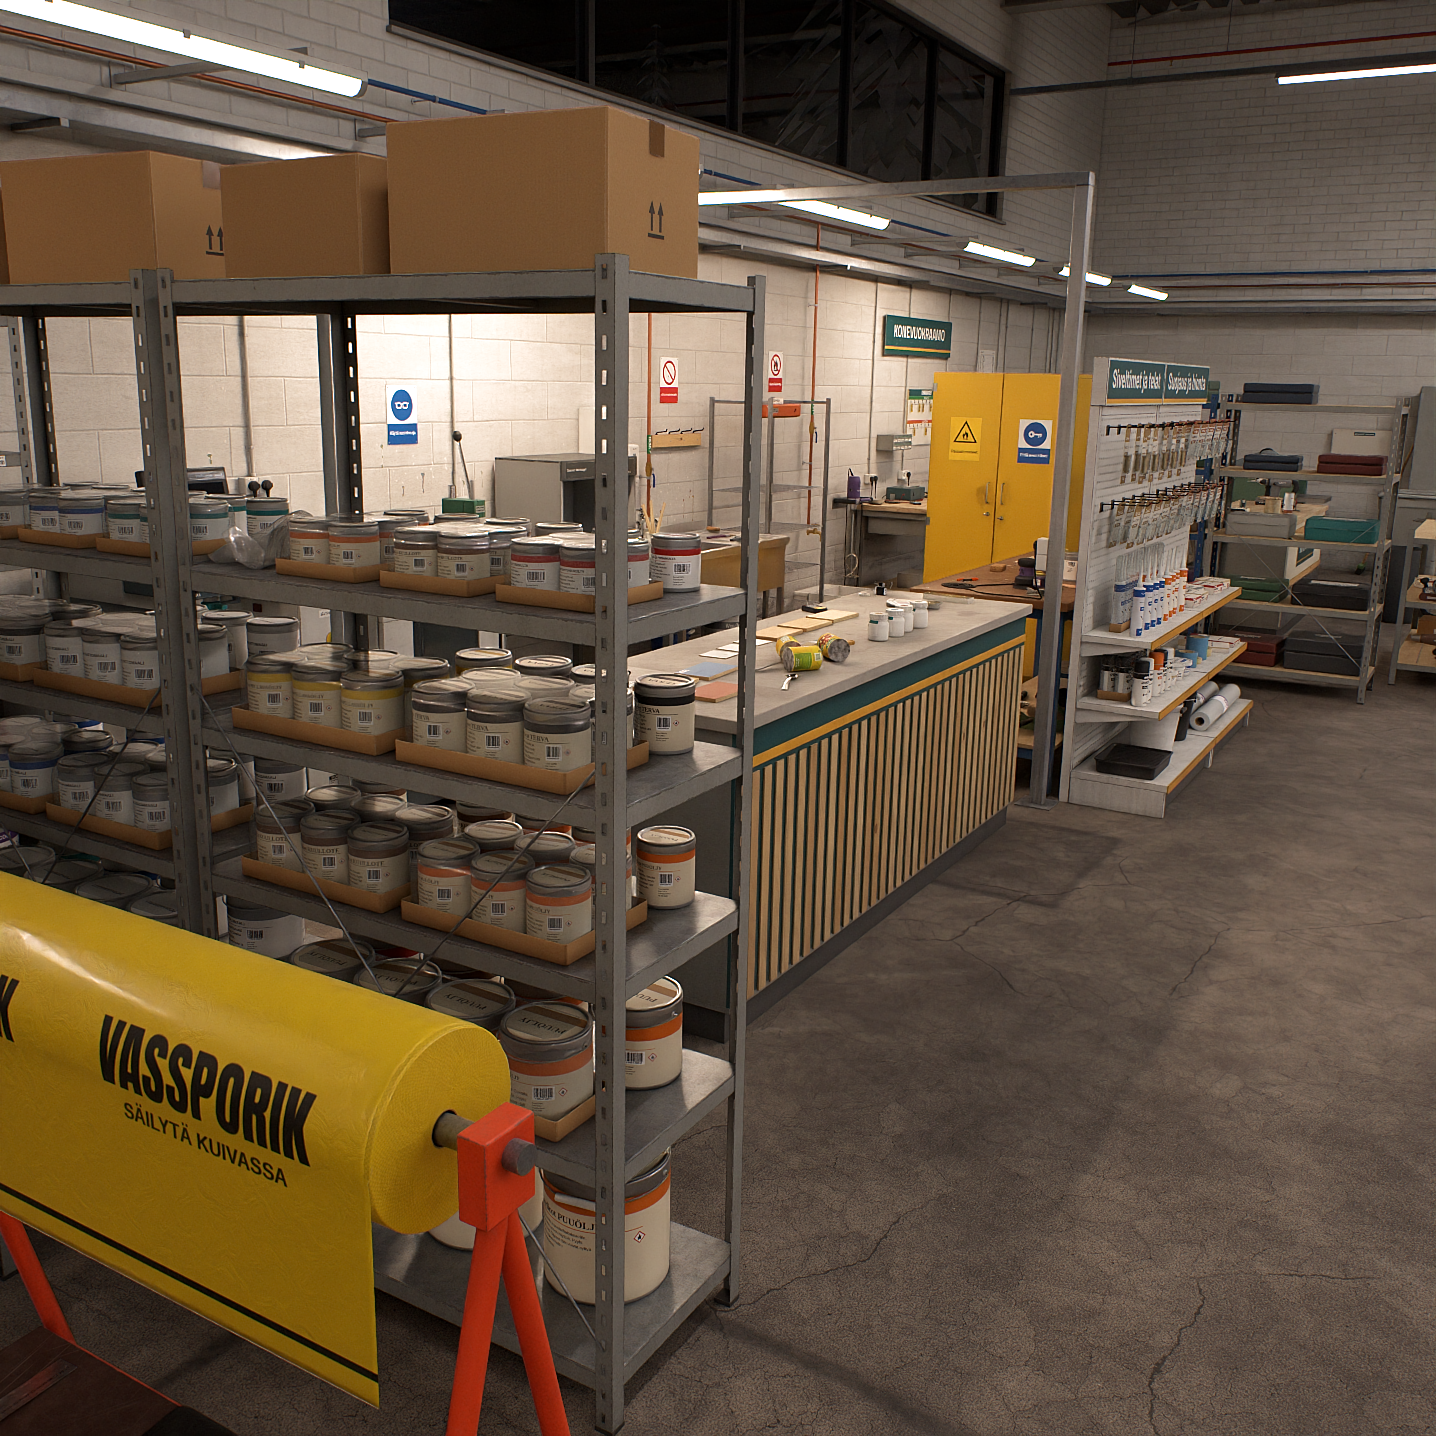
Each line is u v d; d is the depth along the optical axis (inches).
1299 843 223.89
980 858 213.68
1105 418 230.86
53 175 104.91
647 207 85.39
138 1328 105.30
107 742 124.69
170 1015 59.93
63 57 187.31
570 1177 92.79
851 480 410.12
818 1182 126.35
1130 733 256.92
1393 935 186.69
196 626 103.73
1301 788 254.93
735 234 343.25
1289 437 573.98
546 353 285.35
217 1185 58.70
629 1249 101.04
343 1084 54.68
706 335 337.91
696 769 94.56
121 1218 63.02
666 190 87.21
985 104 496.20
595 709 84.15
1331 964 176.82
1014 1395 100.21
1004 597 242.49
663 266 88.02
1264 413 577.17
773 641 186.12
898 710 180.26
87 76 190.65
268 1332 58.82
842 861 171.04
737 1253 108.98
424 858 95.87
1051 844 220.89
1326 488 570.43
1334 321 557.27
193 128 194.55
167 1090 59.07
